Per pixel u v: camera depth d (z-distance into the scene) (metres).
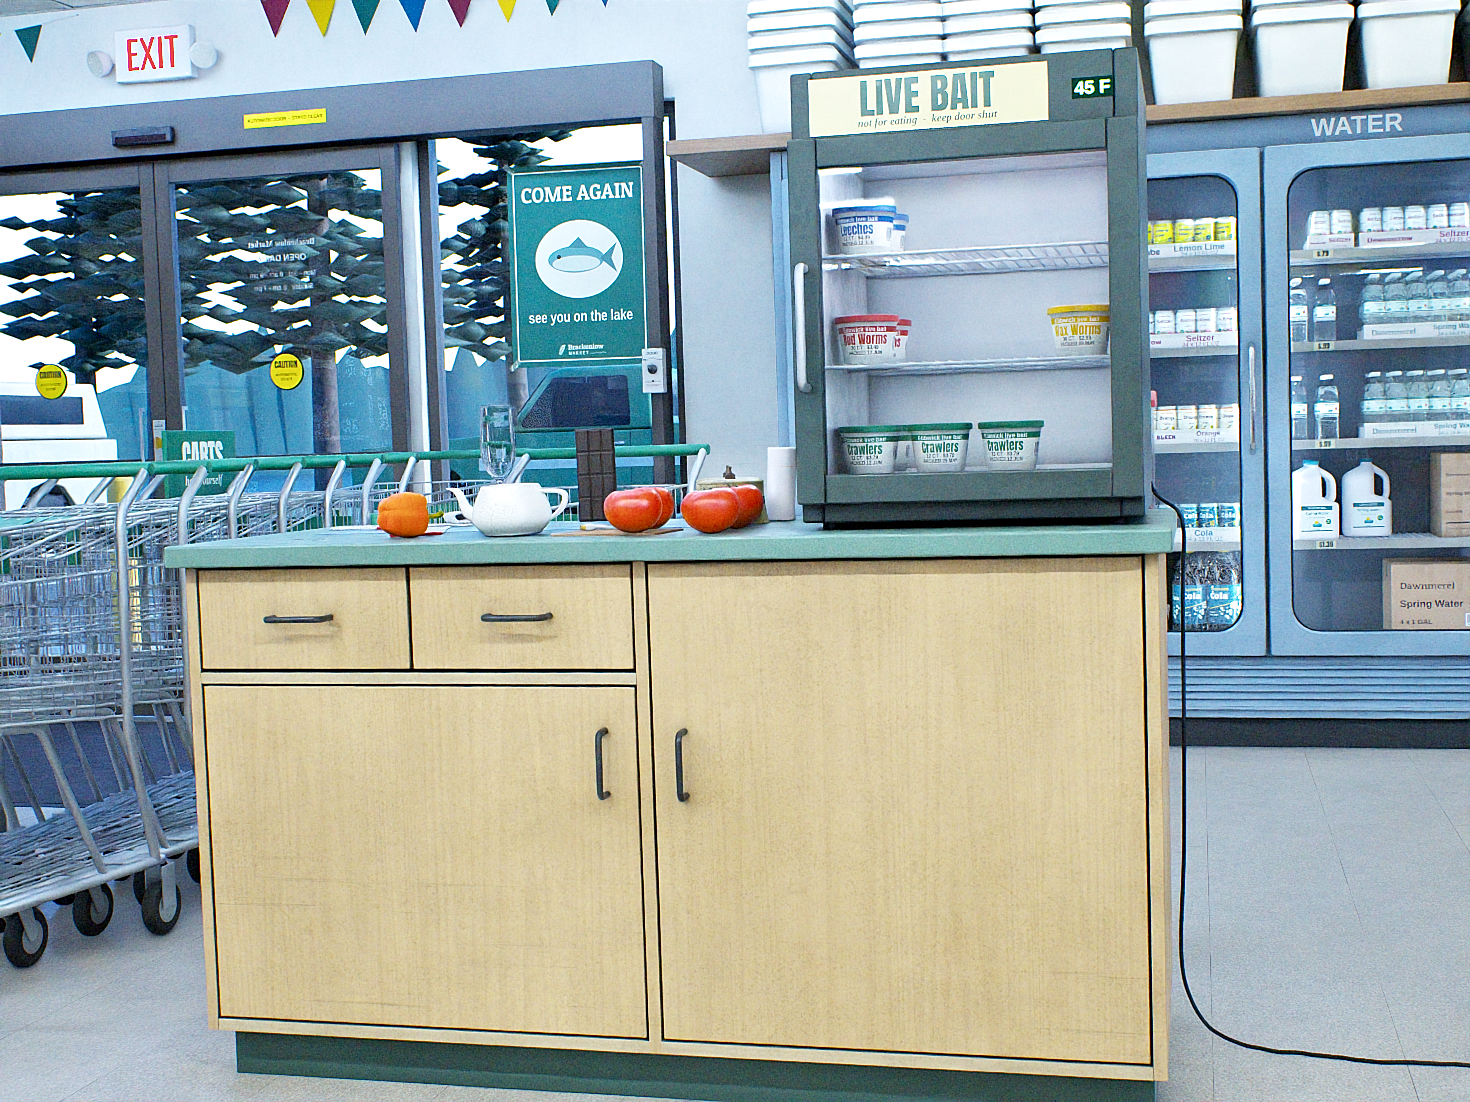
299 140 6.895
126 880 4.517
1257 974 3.455
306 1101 2.941
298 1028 2.997
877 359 2.846
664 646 2.798
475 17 6.833
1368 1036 3.089
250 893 3.001
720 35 6.611
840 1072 2.829
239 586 2.968
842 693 2.735
